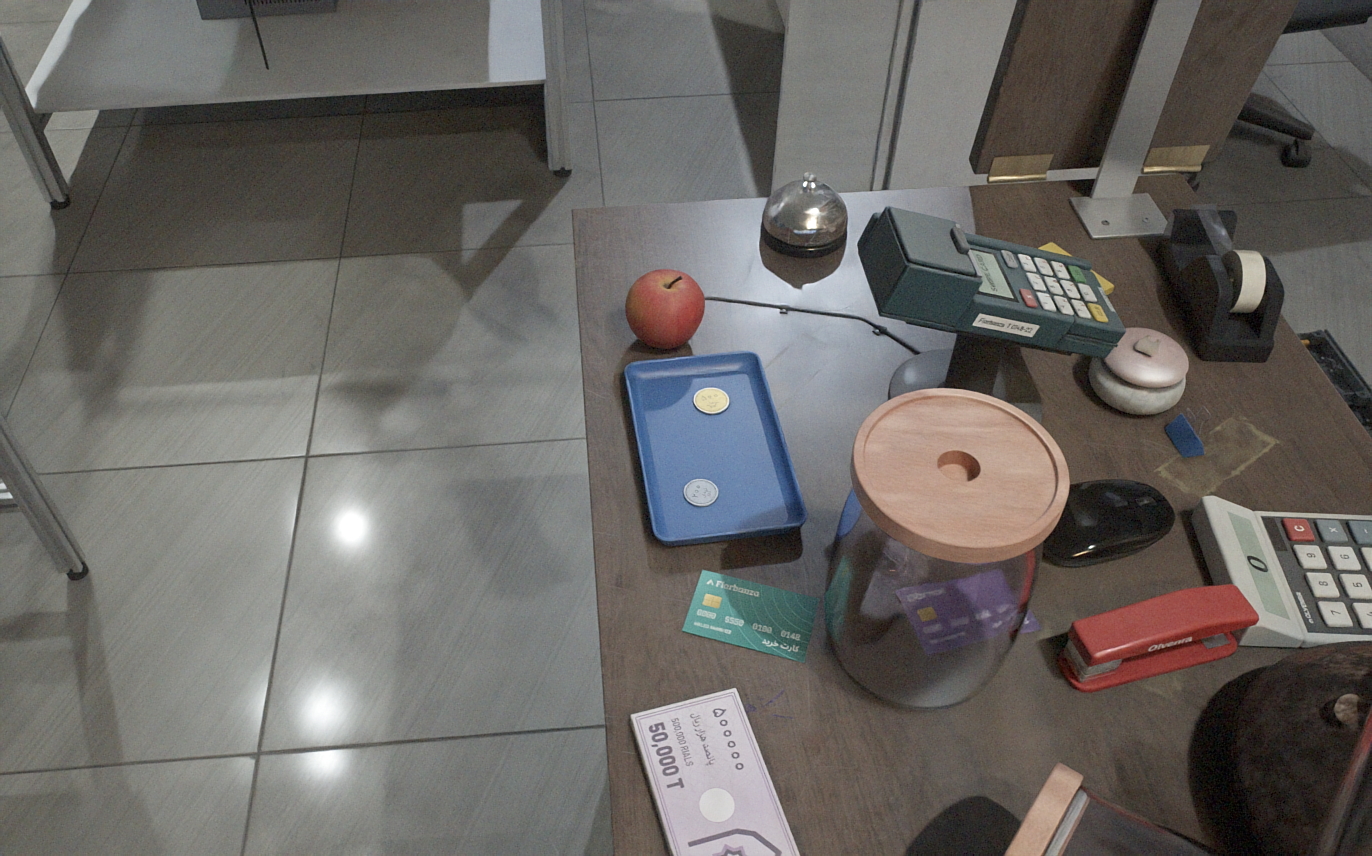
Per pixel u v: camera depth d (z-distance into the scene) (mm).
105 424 2175
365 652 1817
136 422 2178
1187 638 725
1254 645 762
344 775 1673
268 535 1984
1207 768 706
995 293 807
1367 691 632
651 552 826
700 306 943
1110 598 794
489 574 1921
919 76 2048
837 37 2014
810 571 813
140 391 2237
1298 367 953
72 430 2165
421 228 2595
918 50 2011
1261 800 639
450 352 2305
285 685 1777
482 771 1674
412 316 2384
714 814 679
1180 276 1005
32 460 2112
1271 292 930
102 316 2395
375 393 2225
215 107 2968
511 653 1813
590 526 1990
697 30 3226
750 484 865
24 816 1634
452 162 2779
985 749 716
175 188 2716
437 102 2973
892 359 965
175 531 1992
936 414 671
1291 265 2468
